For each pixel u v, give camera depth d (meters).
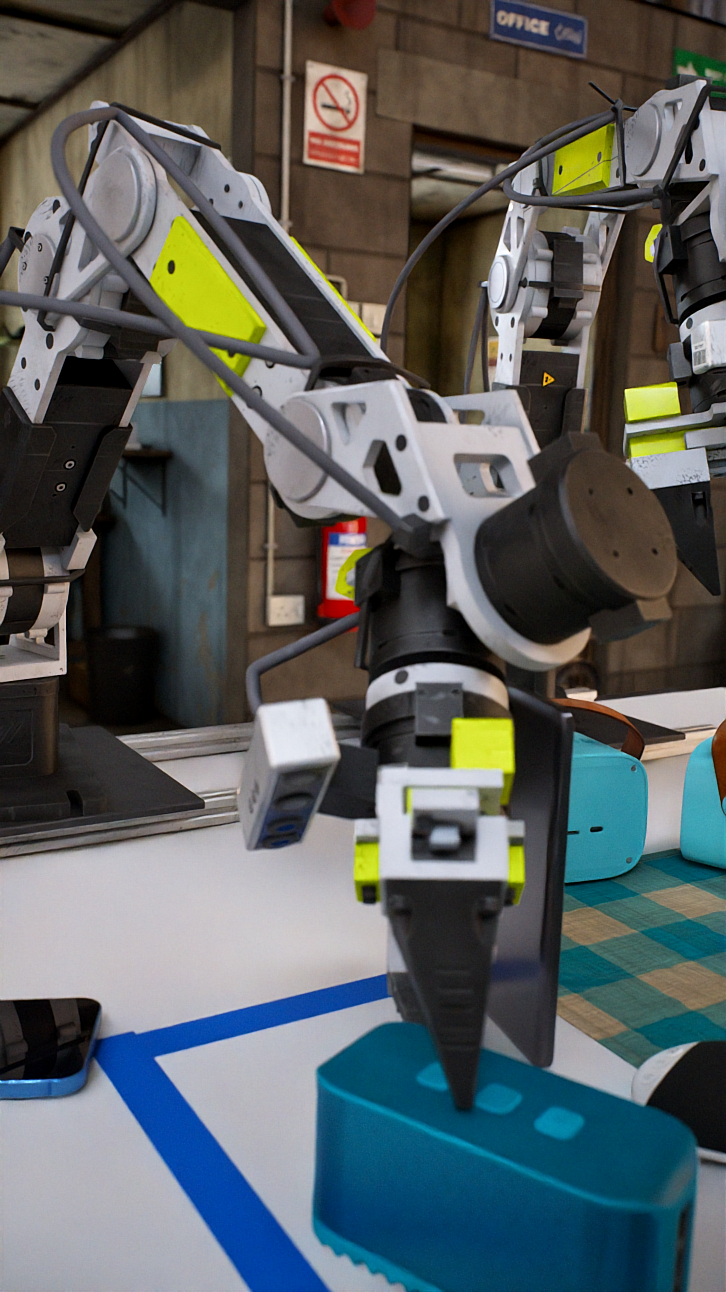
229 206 0.605
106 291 0.610
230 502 3.597
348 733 1.054
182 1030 0.527
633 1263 0.327
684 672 4.587
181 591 4.266
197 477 4.071
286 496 0.490
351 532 3.500
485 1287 0.352
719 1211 0.413
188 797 0.783
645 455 0.674
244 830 0.472
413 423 0.441
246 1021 0.537
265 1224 0.398
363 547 3.542
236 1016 0.542
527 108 3.776
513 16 3.692
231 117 3.424
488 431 0.474
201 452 4.027
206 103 3.814
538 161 0.846
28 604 0.759
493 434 0.475
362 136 3.489
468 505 0.446
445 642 0.455
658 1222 0.327
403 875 0.355
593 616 0.420
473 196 0.804
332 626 0.487
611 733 0.998
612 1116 0.364
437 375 8.064
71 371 0.695
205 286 0.525
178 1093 0.476
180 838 0.780
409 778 0.383
